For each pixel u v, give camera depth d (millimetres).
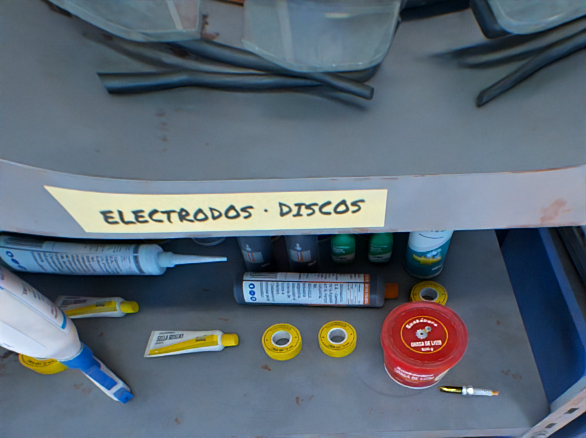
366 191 176
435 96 198
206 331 539
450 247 646
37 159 170
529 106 191
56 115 183
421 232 540
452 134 184
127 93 195
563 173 173
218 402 512
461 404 508
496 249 643
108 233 194
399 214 188
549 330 614
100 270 593
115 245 588
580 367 537
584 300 567
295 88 203
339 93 201
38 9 209
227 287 608
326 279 550
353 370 534
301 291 550
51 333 398
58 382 528
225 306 590
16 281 369
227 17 226
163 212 182
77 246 585
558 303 586
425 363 456
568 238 606
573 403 413
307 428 493
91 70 199
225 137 184
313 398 514
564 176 174
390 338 474
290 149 179
